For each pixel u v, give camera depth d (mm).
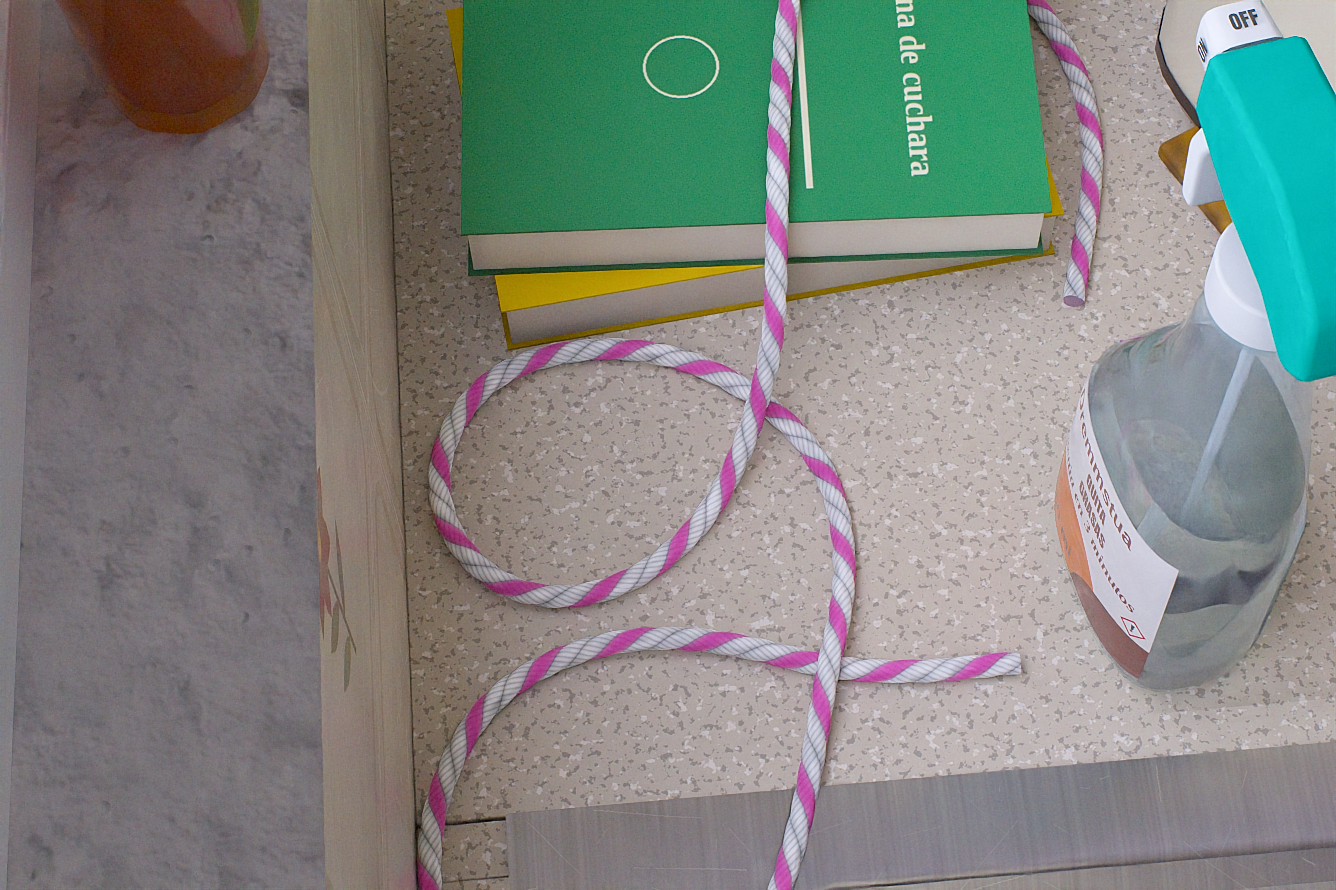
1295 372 627
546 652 842
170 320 657
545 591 851
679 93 886
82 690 610
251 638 615
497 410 893
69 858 590
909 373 896
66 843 592
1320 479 872
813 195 865
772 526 869
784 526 869
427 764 832
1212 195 694
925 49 892
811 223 866
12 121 657
